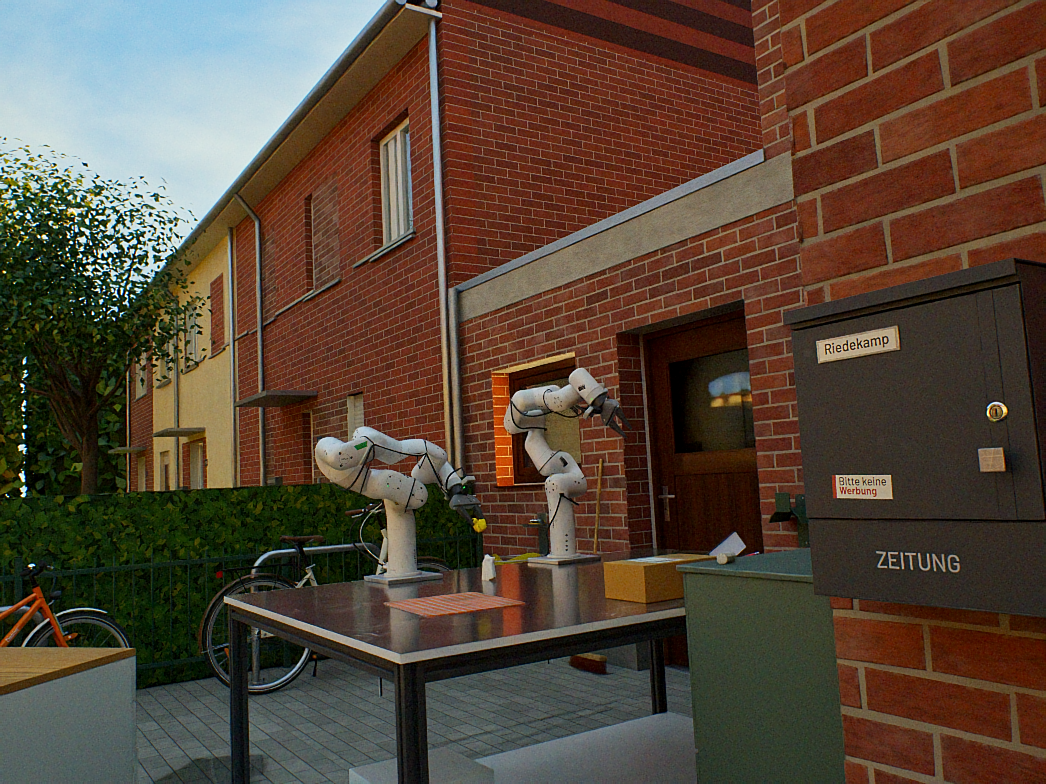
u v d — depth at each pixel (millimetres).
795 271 4362
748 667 1717
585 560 3214
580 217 8220
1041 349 1100
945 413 1167
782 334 4426
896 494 1227
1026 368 1079
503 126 7860
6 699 2040
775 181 4466
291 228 11045
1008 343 1098
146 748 4211
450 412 7268
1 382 7695
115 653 2384
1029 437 1075
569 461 3385
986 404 1121
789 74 1588
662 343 5546
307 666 5985
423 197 7894
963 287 1149
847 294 1477
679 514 5408
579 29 8489
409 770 1621
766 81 4530
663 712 3533
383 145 8923
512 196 7822
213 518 5893
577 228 8185
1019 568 1087
